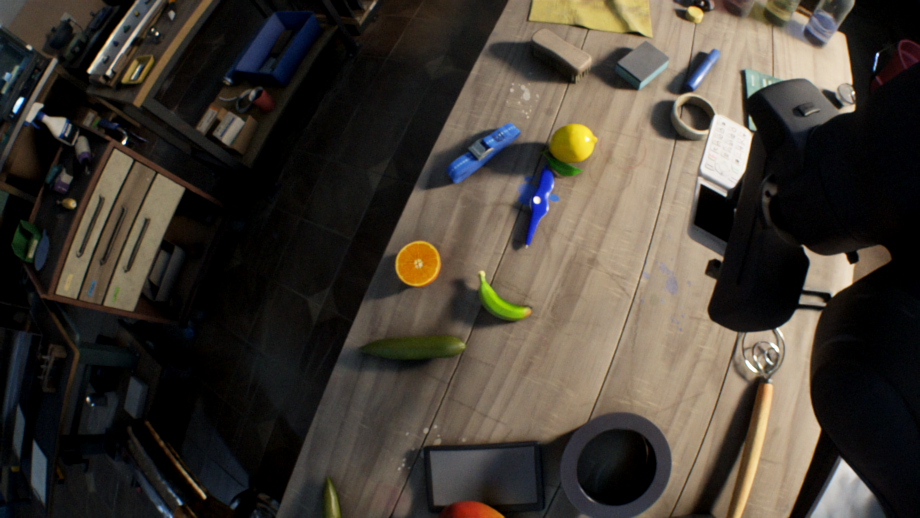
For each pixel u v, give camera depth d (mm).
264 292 1590
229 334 1576
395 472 573
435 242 663
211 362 1561
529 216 641
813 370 138
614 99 665
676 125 616
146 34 1051
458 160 662
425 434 582
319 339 1480
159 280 1481
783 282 240
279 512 588
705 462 480
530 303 603
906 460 83
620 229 603
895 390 90
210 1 1030
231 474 1401
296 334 1506
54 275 871
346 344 647
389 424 597
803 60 603
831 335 129
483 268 634
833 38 598
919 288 93
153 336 1683
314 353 1469
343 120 1743
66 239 893
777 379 485
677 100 615
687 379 521
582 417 542
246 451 1416
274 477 1363
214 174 1846
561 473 469
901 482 86
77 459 1130
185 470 1176
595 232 611
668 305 557
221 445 1446
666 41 677
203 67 2174
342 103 1774
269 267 1617
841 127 164
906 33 1236
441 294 637
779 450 453
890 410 91
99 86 1057
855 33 1316
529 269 618
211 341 1589
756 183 294
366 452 591
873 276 119
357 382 626
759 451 436
